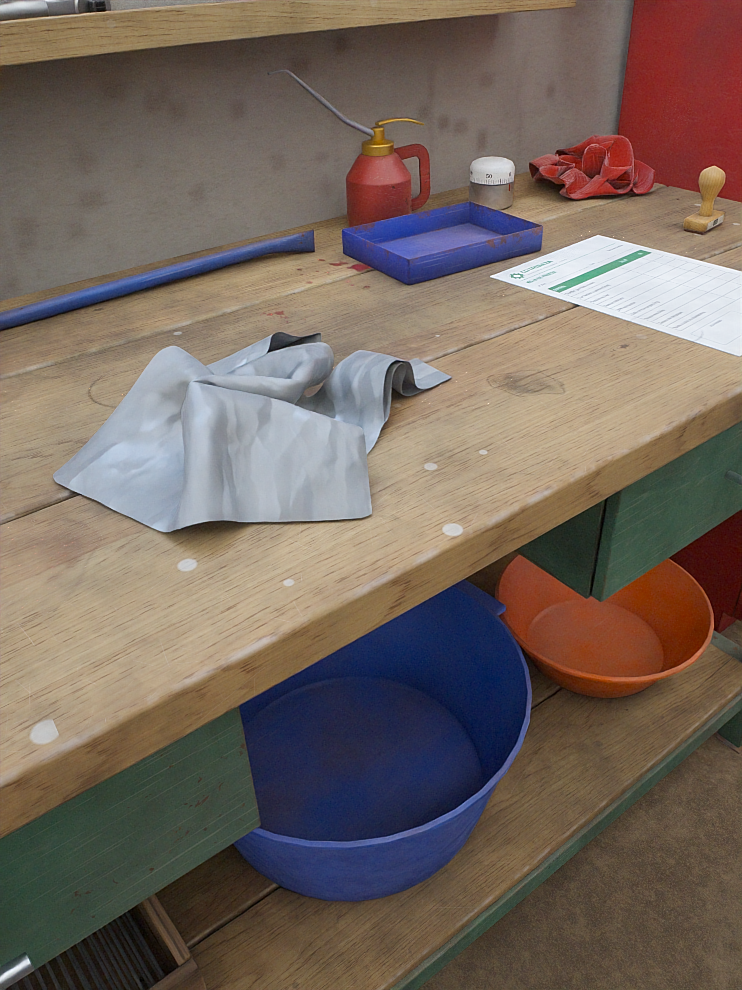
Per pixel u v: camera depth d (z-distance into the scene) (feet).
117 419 2.008
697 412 2.152
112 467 1.928
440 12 3.151
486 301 2.810
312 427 1.830
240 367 2.087
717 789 4.487
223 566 1.670
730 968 3.700
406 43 3.604
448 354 2.500
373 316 2.726
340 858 2.945
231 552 1.707
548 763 3.890
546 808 3.690
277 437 1.794
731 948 3.774
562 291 2.864
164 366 1.998
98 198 3.086
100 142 2.999
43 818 1.560
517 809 3.691
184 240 3.379
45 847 1.598
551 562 2.777
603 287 2.887
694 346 2.475
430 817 3.655
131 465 1.944
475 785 3.787
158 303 2.877
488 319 2.681
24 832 1.546
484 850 3.529
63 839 1.619
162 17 2.541
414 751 3.954
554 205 3.762
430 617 4.061
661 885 4.043
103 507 1.854
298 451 1.800
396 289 2.925
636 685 3.987
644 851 4.198
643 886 4.042
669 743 3.963
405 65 3.652
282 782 3.827
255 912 3.327
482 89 3.979
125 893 1.816
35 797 1.311
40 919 1.682
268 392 1.860
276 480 1.779
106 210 3.125
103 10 2.530
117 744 1.372
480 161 3.656
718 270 3.006
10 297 3.048
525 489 1.869
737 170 4.150
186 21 2.590
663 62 4.246
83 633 1.519
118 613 1.562
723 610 5.305
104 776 1.387
